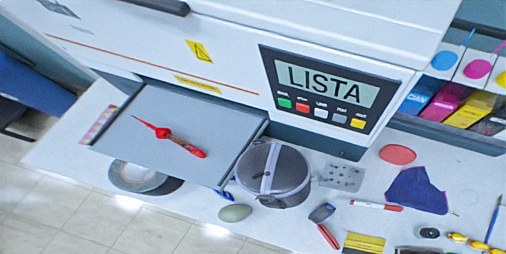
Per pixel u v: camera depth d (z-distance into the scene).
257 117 0.373
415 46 0.175
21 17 0.300
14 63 0.992
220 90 0.326
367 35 0.177
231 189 0.445
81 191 1.321
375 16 0.183
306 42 0.195
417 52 0.173
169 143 0.360
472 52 0.337
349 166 0.419
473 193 0.447
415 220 0.433
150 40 0.260
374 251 0.411
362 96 0.236
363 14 0.184
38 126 1.422
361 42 0.177
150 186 0.393
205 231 1.270
